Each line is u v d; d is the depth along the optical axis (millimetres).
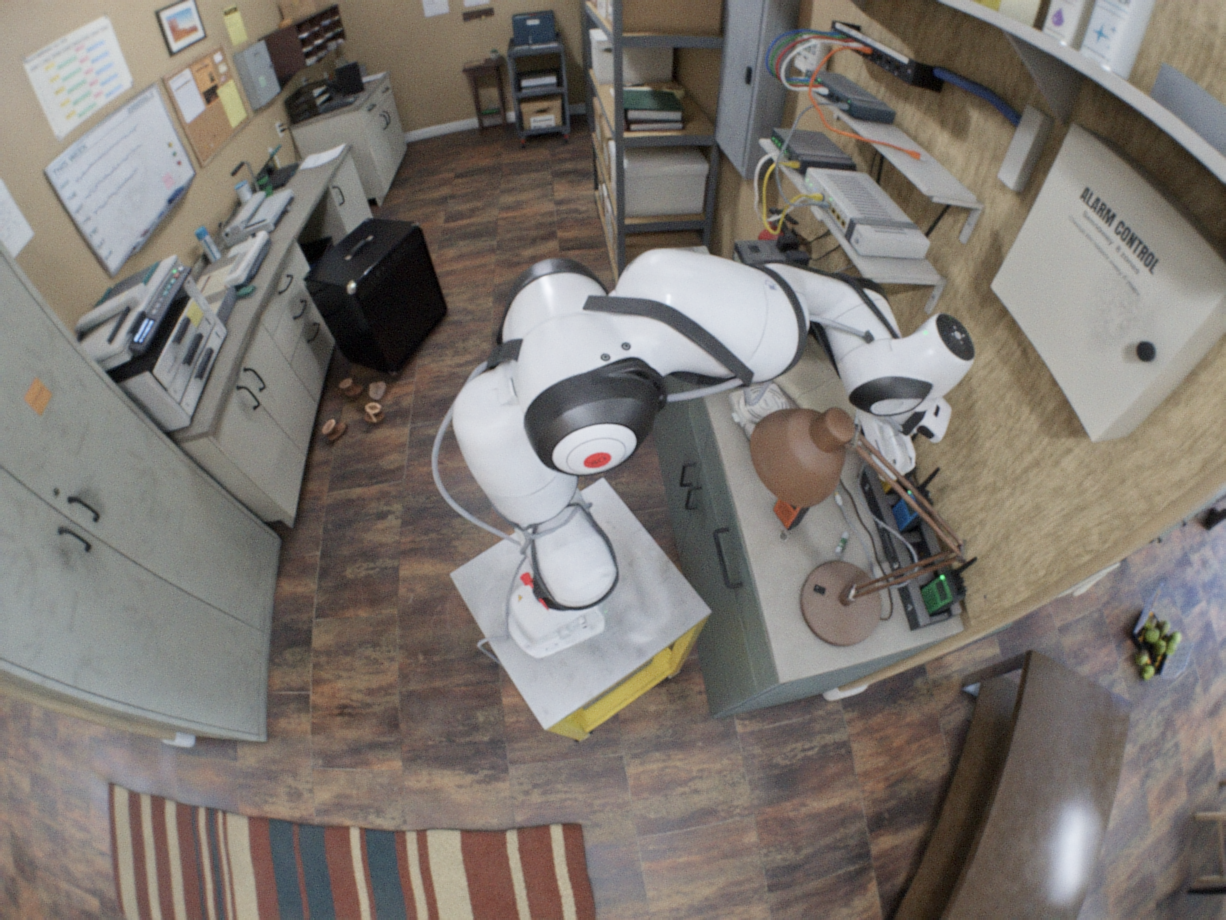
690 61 1949
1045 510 644
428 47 3230
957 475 876
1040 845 955
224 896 1175
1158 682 1507
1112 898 1036
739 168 1504
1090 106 351
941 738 1547
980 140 588
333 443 2217
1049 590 658
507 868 1374
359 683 1682
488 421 455
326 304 2050
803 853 1388
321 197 2304
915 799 1444
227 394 1479
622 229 2167
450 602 1848
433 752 1572
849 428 554
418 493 2079
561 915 1295
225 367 1473
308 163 2344
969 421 817
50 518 733
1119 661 1597
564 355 390
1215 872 858
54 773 1242
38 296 648
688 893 1339
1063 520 604
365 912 1246
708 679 1554
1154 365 341
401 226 2089
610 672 946
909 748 1542
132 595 1021
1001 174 550
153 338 1197
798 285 472
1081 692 1177
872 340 544
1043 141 458
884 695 1648
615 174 1932
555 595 663
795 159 940
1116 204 329
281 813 1403
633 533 1089
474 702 1667
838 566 939
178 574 1254
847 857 1365
